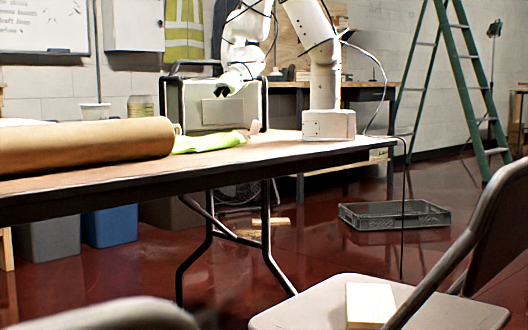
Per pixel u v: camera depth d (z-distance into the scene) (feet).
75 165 3.291
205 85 5.261
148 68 12.276
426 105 21.097
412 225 11.216
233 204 12.904
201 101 5.260
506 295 7.689
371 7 17.921
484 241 2.407
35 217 2.872
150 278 8.445
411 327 3.355
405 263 9.073
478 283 2.510
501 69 25.606
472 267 2.451
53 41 10.672
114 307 0.890
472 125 16.021
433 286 2.506
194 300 7.578
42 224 9.107
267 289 7.966
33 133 3.056
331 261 9.197
